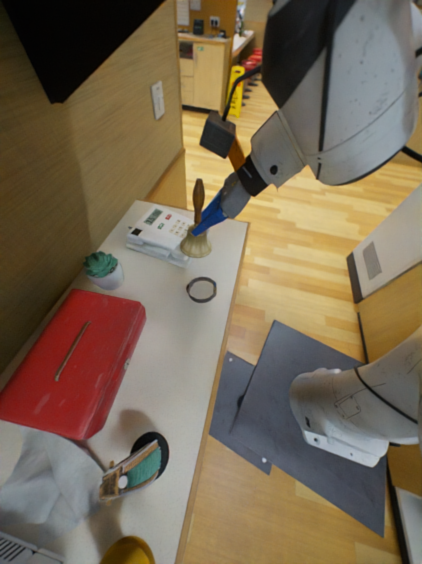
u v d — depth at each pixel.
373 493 0.391
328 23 0.123
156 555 0.276
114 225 0.629
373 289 1.416
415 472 0.854
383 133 0.170
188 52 3.214
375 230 1.546
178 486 0.315
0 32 0.276
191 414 0.368
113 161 0.555
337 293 1.636
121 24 0.266
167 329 0.454
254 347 1.355
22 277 0.386
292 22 0.133
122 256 0.564
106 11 0.260
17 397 0.298
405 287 1.116
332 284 1.684
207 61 3.098
